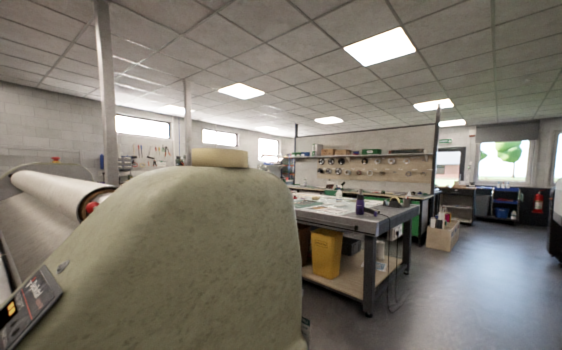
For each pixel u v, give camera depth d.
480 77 3.621
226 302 0.436
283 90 4.185
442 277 3.149
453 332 2.108
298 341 0.605
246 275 0.468
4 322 0.300
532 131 6.512
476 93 4.335
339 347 1.864
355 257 3.282
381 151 5.526
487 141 7.034
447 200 6.824
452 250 4.237
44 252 0.589
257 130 8.588
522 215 6.684
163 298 0.352
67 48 3.045
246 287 0.470
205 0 2.049
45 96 4.823
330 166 6.382
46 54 3.267
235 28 2.412
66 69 3.715
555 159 6.367
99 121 5.404
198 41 2.683
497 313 2.431
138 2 2.130
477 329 2.171
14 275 0.543
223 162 0.471
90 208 0.450
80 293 0.289
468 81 3.764
